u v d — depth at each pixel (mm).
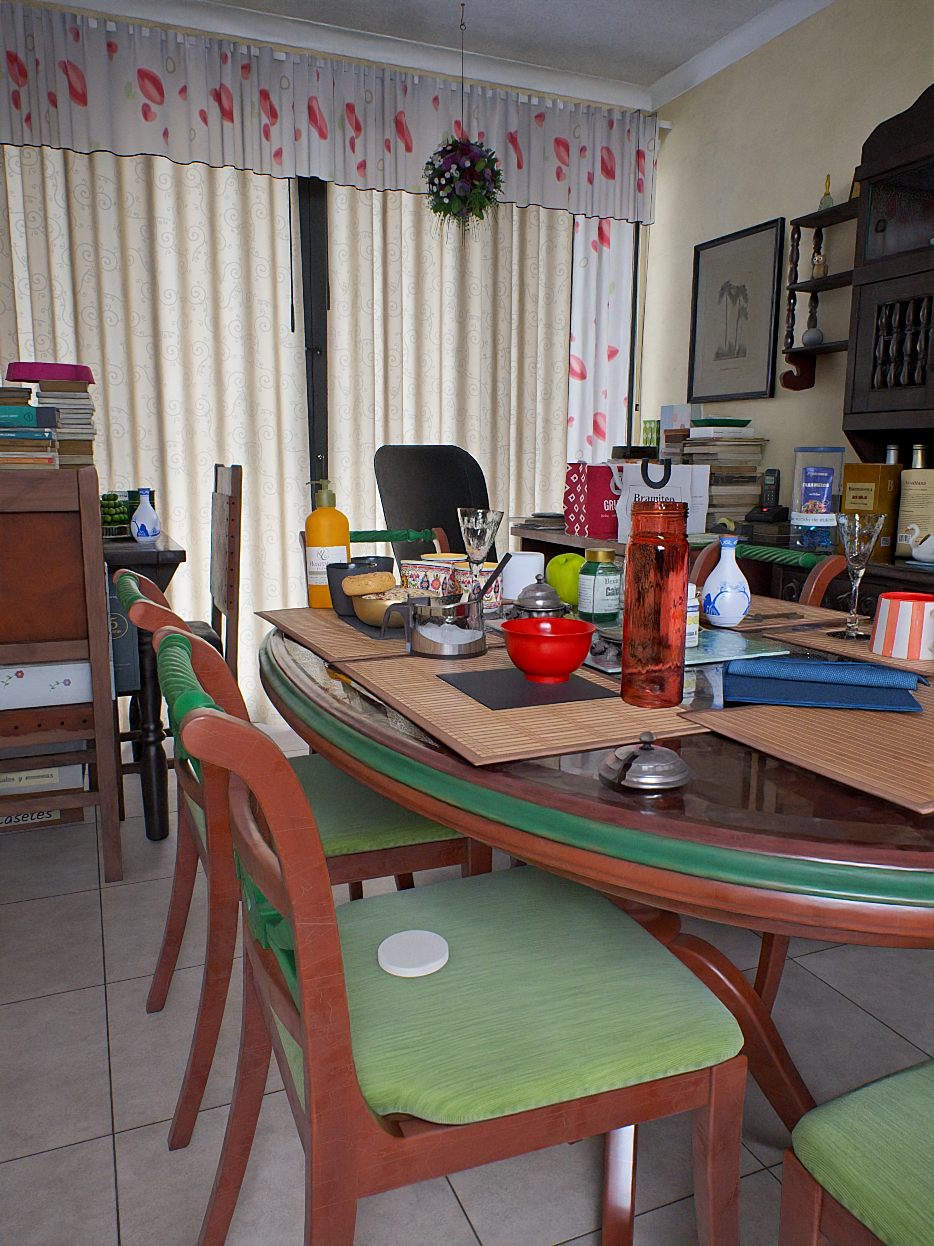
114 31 2909
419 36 3345
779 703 1021
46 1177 1334
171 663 889
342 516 1661
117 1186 1319
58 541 2102
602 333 3835
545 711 999
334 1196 807
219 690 1076
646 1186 1325
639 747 804
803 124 3093
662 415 3776
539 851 760
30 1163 1360
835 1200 769
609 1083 882
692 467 3145
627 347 3913
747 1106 1491
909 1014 1743
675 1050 911
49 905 2143
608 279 3802
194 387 3237
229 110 3051
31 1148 1390
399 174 3309
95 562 2112
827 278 2853
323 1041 779
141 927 2045
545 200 3574
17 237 3030
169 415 3294
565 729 933
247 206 3216
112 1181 1327
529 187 3518
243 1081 1168
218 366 3289
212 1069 1572
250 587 3487
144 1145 1397
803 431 3179
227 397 3354
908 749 876
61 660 2172
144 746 2471
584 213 3612
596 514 3357
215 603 2926
